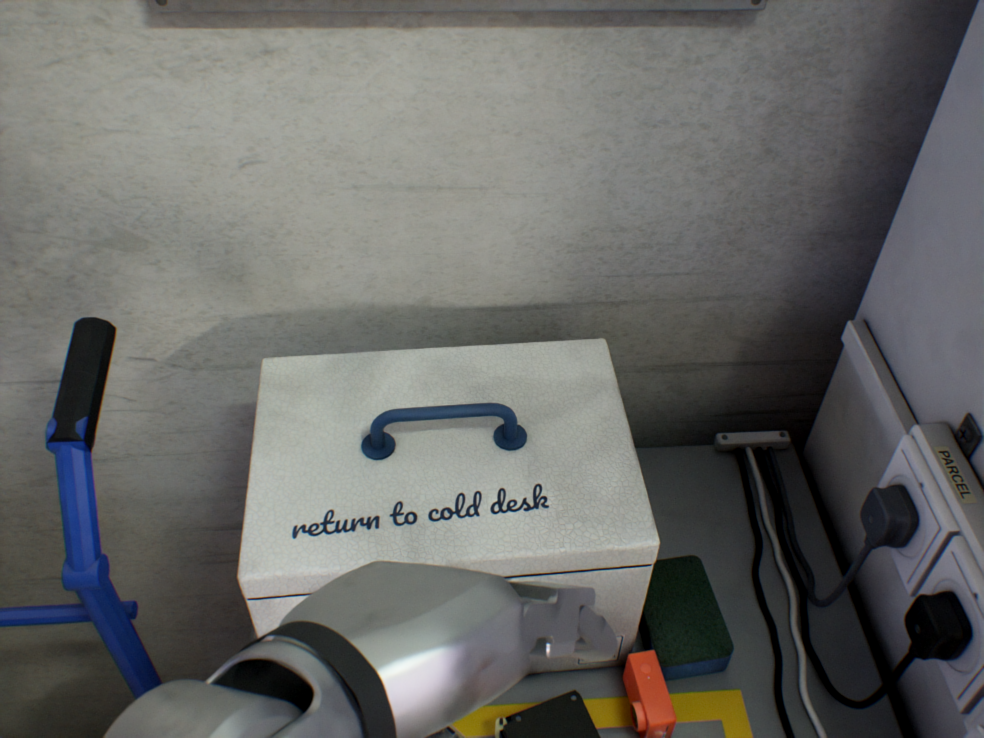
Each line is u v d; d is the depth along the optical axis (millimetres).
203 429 945
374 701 285
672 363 936
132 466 976
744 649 786
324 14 655
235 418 938
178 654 1252
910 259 739
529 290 851
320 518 651
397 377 751
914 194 730
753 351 933
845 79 727
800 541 867
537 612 350
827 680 757
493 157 749
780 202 805
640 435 1011
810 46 704
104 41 655
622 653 752
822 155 775
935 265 702
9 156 712
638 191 784
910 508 664
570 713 691
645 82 714
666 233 819
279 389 737
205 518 1048
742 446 936
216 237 781
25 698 1301
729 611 811
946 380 692
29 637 1191
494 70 696
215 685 278
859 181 797
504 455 697
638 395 965
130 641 767
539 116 727
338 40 669
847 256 855
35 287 801
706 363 940
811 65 716
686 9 661
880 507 667
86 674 1269
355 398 733
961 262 667
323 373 751
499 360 769
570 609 374
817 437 934
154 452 963
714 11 678
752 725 739
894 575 782
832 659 782
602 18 675
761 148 765
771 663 778
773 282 870
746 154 768
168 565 1106
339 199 765
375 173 750
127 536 1060
